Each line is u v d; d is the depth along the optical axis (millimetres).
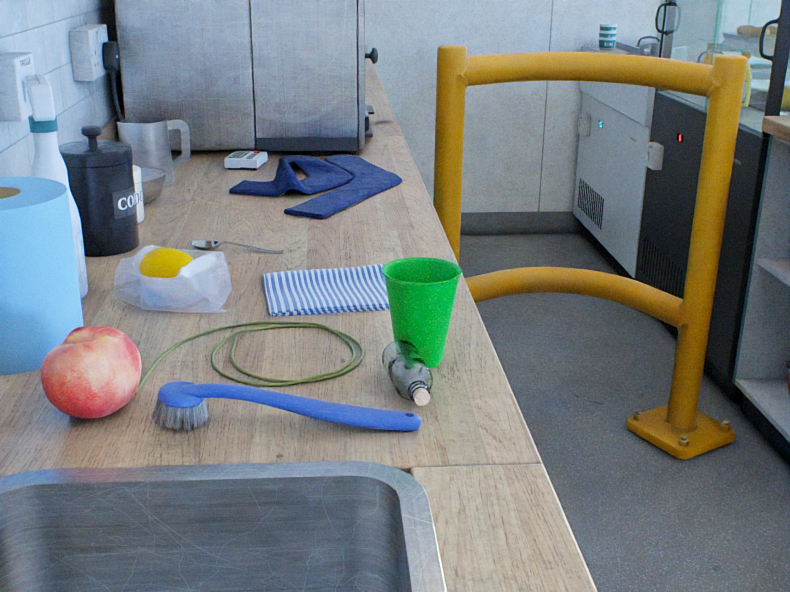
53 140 1136
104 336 879
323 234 1462
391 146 2109
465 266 4141
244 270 1297
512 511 750
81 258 1167
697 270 2515
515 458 828
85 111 1785
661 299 2661
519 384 3030
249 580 828
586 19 4286
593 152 4233
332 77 1946
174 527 803
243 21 1894
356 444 848
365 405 920
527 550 702
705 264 2501
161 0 1868
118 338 882
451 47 2461
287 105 1959
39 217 950
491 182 4525
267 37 1908
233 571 823
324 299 1179
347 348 1050
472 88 4359
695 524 2303
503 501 764
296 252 1375
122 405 888
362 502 806
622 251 3839
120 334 890
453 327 1111
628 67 2568
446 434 867
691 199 3105
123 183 1332
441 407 918
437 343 989
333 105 1966
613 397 2949
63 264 992
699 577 2109
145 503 793
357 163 1901
